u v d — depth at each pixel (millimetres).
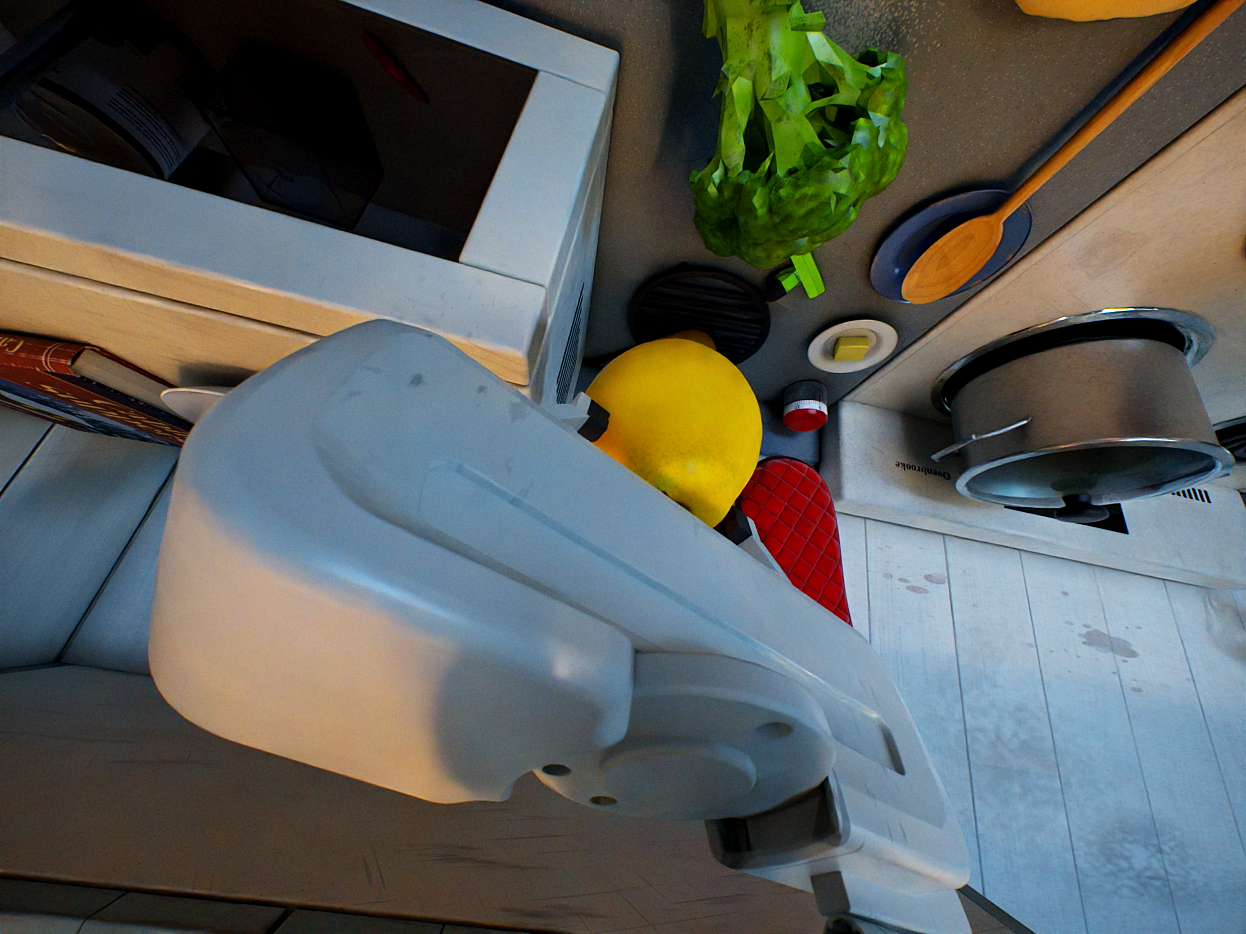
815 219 220
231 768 285
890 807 88
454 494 68
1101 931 494
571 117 233
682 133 314
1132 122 265
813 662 110
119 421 317
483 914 197
